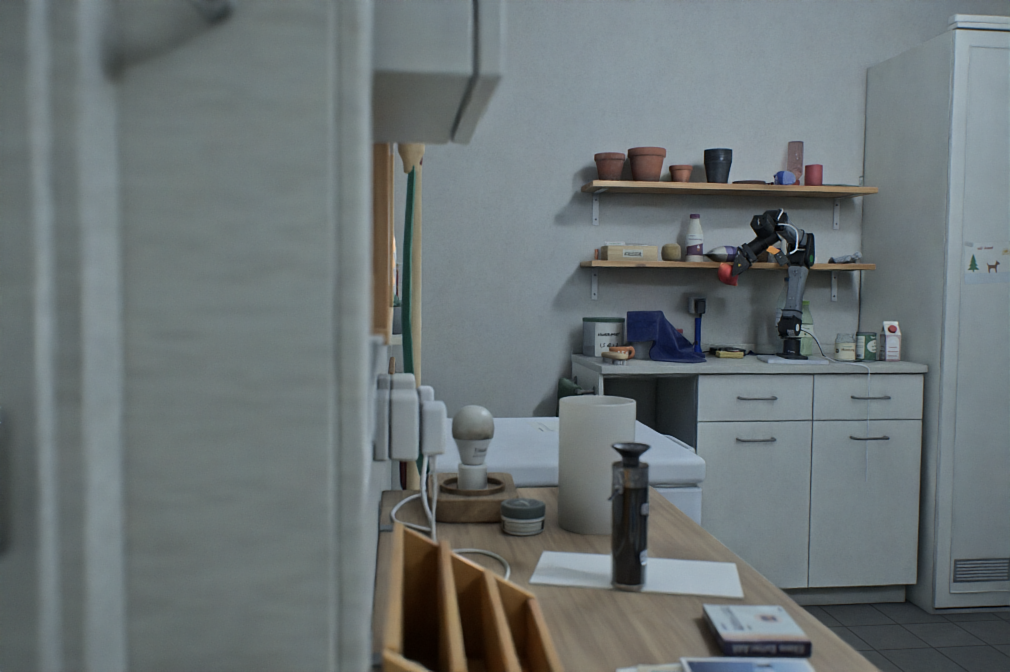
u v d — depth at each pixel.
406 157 1.364
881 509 3.199
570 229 3.520
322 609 0.334
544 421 2.135
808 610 3.207
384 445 0.880
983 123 3.081
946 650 2.864
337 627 0.343
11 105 0.268
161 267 0.320
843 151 3.645
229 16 0.318
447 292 3.473
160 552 0.326
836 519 3.179
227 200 0.322
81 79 0.282
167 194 0.319
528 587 0.920
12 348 0.272
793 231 3.179
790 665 0.716
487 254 3.485
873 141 3.574
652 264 3.349
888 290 3.462
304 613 0.334
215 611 0.329
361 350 0.338
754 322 3.637
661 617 0.840
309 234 0.326
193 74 0.318
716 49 3.555
